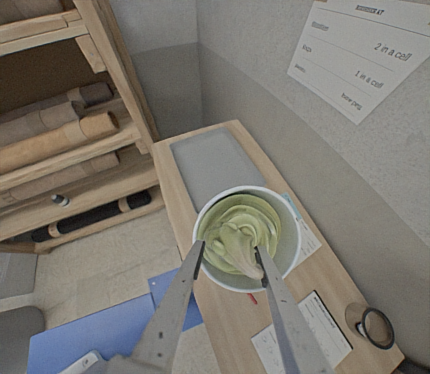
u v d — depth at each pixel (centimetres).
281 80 39.6
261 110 54.2
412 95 17.2
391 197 23.7
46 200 86.6
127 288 104.0
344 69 24.0
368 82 21.4
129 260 115.4
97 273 108.8
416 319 23.6
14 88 61.0
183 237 43.2
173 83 99.6
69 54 61.5
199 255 8.6
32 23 23.8
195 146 61.5
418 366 24.8
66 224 103.2
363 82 22.1
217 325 31.3
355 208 31.3
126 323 29.1
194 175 54.2
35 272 106.6
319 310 31.5
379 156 23.8
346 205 33.4
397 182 22.2
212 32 63.2
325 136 33.4
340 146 30.6
